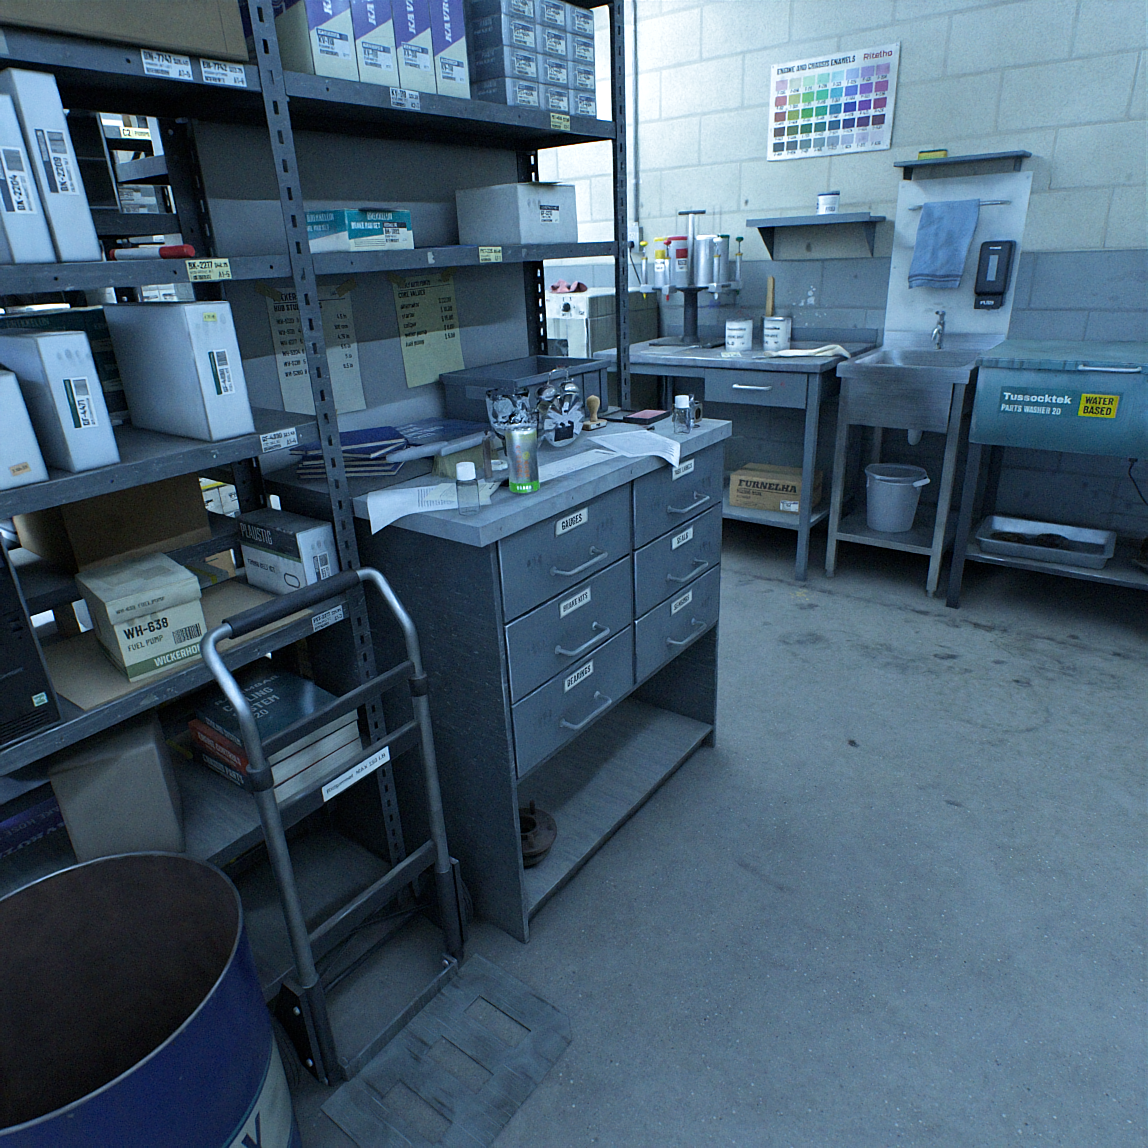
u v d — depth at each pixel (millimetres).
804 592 3153
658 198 3761
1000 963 1526
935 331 3096
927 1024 1415
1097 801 1941
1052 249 2910
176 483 1465
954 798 1974
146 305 1179
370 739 1560
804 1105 1293
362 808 1843
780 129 3328
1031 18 2731
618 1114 1292
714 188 3584
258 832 1390
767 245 3457
